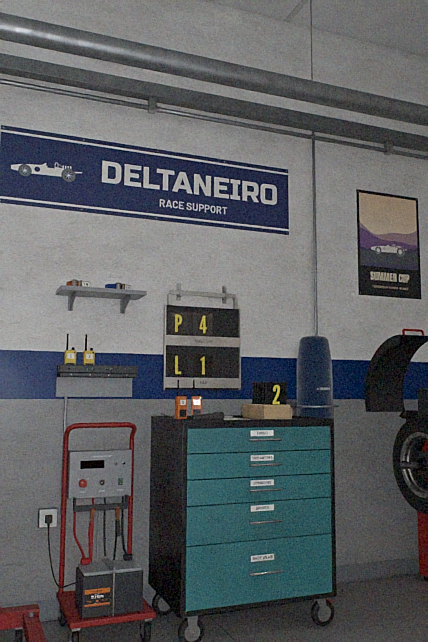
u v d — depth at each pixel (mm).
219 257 3592
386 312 3991
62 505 3044
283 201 3790
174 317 3422
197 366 3440
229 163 3680
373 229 4020
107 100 3366
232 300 3593
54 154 3294
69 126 3345
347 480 3749
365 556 3738
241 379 3560
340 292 3876
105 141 3408
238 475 2853
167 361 3380
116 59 3154
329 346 3804
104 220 3360
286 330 3704
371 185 4057
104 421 3243
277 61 3888
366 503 3781
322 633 2894
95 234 3333
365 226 3999
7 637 2826
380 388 3786
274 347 3662
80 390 3201
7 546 3004
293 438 2979
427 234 4187
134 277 3389
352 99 3634
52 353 3182
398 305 4033
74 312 3246
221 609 2754
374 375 3755
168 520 2902
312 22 3959
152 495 3166
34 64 3212
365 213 4010
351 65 4102
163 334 3415
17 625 2676
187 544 2729
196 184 3585
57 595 2976
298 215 3823
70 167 3319
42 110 3299
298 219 3820
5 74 3247
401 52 4276
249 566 2825
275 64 3880
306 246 3820
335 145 3984
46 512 3044
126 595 2739
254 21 3857
